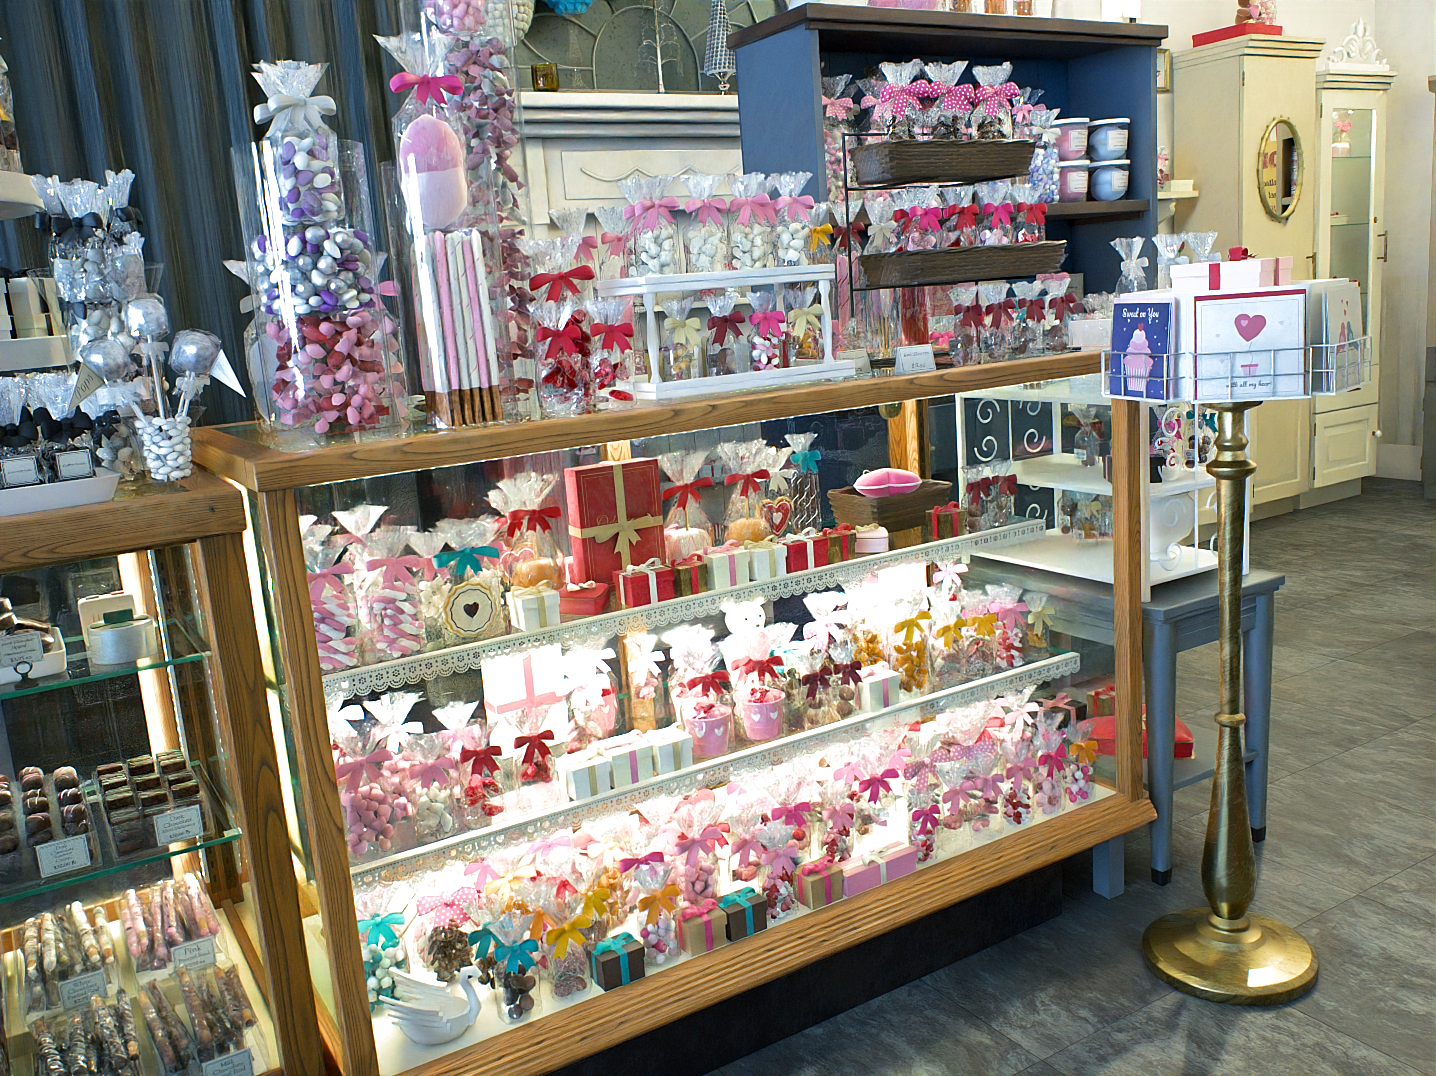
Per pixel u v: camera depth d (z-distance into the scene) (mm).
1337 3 5761
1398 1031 1882
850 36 2960
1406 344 6052
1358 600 4149
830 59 3137
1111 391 1929
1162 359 1801
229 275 3308
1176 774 2388
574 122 3715
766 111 2944
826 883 1971
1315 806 2655
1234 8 5397
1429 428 5544
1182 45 5257
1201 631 2332
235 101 3243
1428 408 5531
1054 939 2211
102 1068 1561
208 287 3293
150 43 3150
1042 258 2133
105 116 3084
